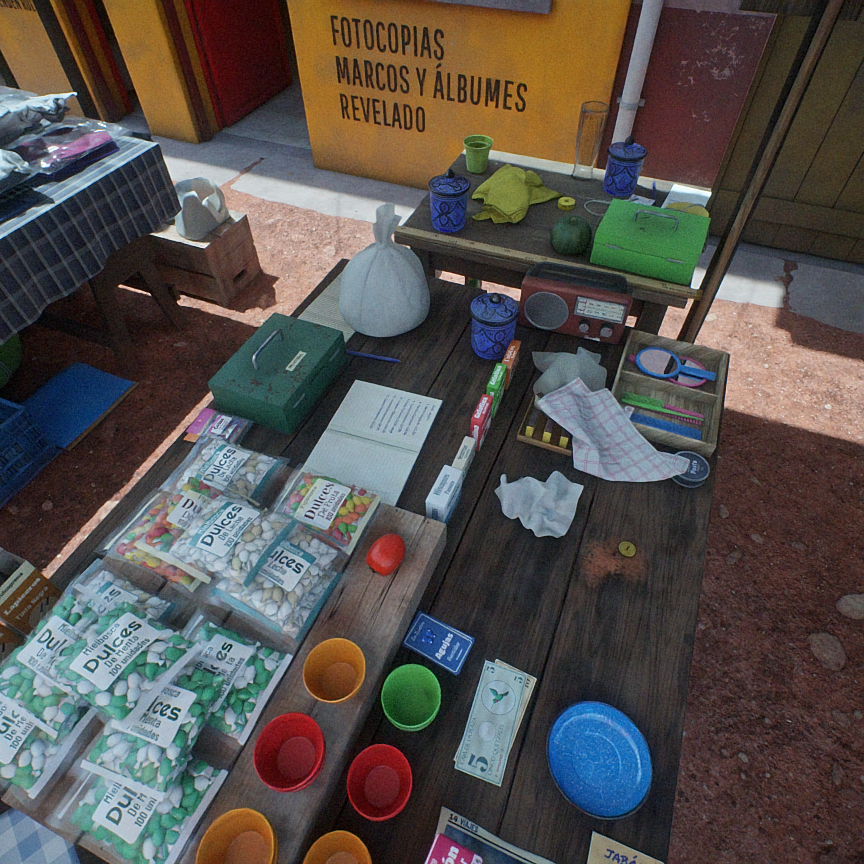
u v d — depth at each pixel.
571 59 2.544
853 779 1.399
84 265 1.852
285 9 5.621
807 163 2.566
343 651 0.812
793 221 2.745
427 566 0.928
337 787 0.788
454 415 1.230
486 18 2.561
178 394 2.247
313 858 0.704
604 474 1.109
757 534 1.833
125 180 1.917
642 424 1.164
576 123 2.721
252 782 0.727
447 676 0.882
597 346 1.370
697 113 2.531
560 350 1.362
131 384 2.271
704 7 2.270
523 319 1.392
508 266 1.511
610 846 0.739
